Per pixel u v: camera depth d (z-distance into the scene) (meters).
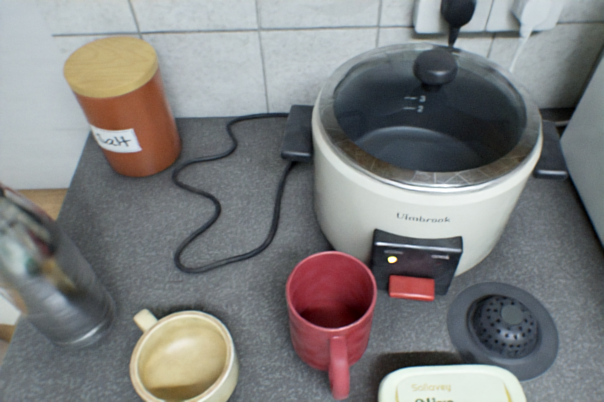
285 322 0.530
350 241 0.517
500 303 0.509
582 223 0.606
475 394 0.424
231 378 0.448
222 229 0.607
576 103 0.733
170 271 0.571
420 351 0.508
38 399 0.483
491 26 0.598
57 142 0.784
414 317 0.531
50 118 0.745
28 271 0.396
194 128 0.721
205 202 0.634
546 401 0.475
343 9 0.607
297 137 0.514
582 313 0.532
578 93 0.718
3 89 0.701
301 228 0.607
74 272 0.438
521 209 0.620
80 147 0.793
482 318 0.504
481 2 0.574
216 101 0.714
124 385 0.490
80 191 0.649
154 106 0.594
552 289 0.550
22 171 0.834
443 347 0.510
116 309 0.542
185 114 0.732
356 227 0.491
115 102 0.558
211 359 0.494
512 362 0.496
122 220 0.618
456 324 0.523
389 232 0.469
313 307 0.536
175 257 0.575
